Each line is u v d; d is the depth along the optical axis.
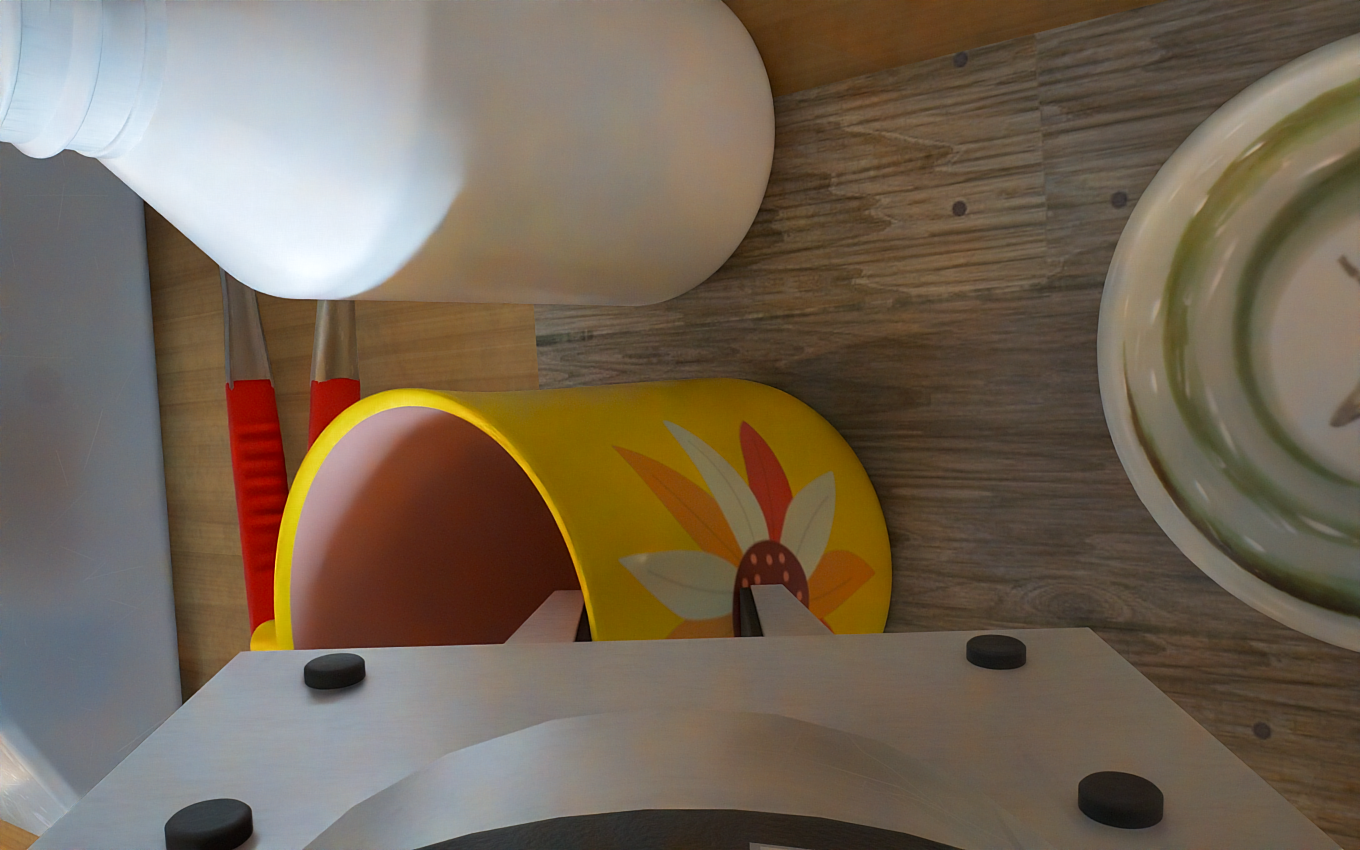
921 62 0.241
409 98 0.178
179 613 0.451
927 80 0.241
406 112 0.179
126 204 0.414
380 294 0.210
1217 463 0.198
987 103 0.233
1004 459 0.235
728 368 0.277
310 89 0.174
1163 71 0.212
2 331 0.380
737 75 0.245
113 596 0.406
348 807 0.089
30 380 0.387
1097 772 0.088
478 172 0.193
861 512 0.239
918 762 0.072
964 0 0.236
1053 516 0.230
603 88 0.210
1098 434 0.223
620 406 0.214
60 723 0.391
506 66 0.191
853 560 0.233
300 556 0.223
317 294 0.201
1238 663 0.210
